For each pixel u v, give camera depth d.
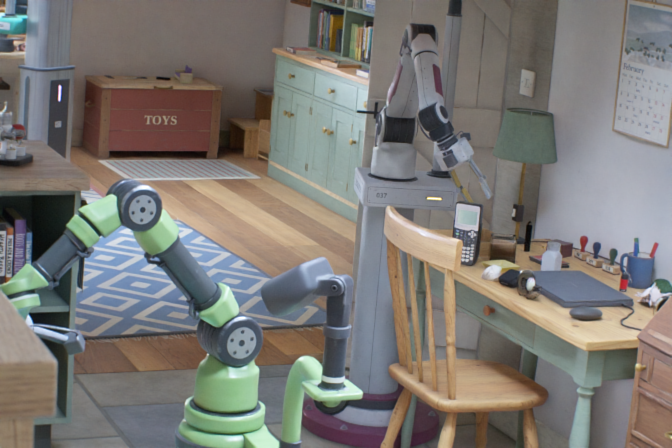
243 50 10.764
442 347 6.056
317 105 9.211
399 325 4.647
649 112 4.725
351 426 5.341
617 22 4.882
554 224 5.242
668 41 4.626
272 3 10.771
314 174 9.264
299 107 9.478
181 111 10.208
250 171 10.037
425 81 4.789
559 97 5.202
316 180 9.238
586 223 5.064
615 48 4.896
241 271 7.474
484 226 5.923
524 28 5.395
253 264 7.632
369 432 5.296
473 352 6.046
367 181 5.188
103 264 7.391
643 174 4.770
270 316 6.751
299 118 9.480
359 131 8.692
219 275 7.368
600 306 4.387
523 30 5.401
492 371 4.714
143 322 6.503
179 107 10.197
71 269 4.818
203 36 10.627
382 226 5.279
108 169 9.729
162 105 10.148
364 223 5.329
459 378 4.622
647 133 4.736
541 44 5.295
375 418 5.353
